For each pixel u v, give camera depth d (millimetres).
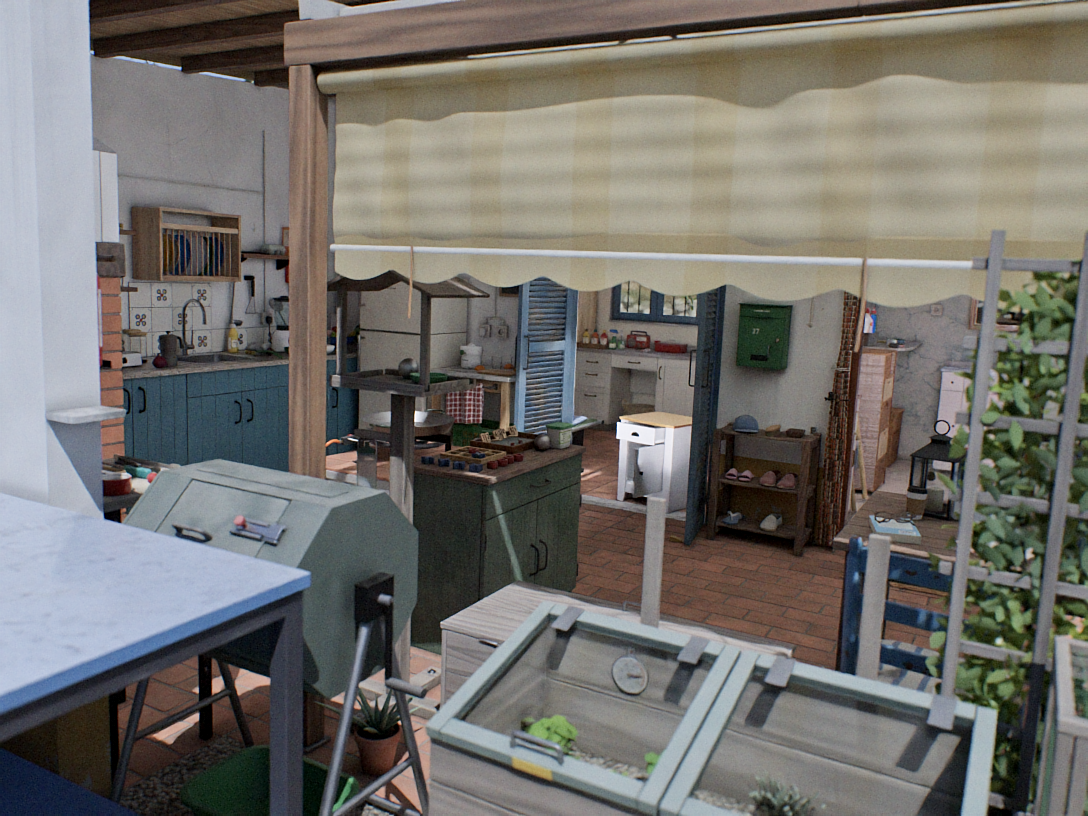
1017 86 1719
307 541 1964
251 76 6105
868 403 6422
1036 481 1701
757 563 4830
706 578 4545
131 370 4746
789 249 1962
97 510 2384
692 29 1992
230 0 3645
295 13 4191
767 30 1897
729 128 1999
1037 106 1705
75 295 2267
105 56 4927
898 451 7875
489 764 1668
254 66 5190
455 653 2684
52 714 1337
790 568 4756
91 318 2312
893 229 1857
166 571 1768
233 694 2634
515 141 2254
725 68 1994
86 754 2431
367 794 2139
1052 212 1713
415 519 3511
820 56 1893
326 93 2523
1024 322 1692
